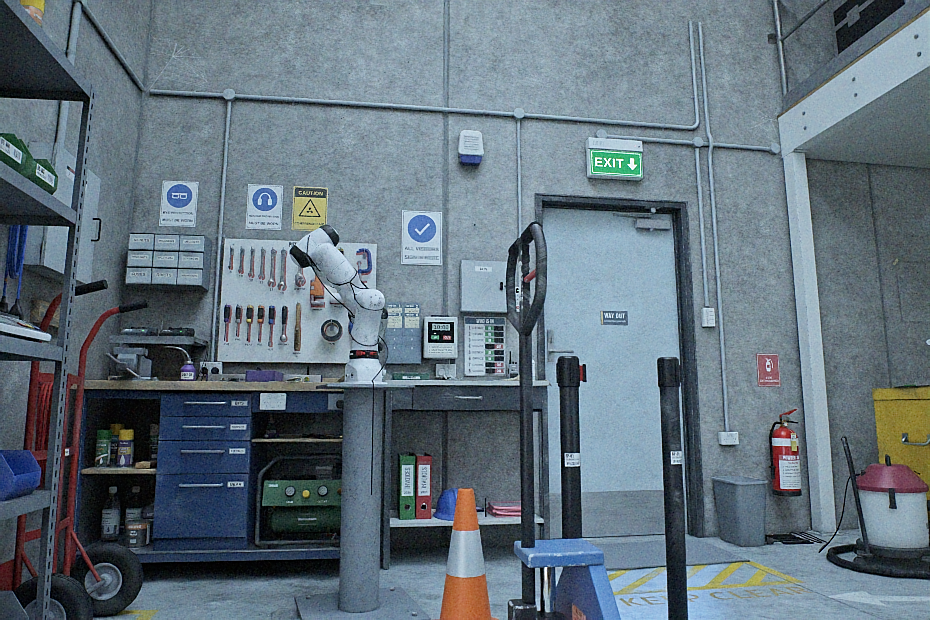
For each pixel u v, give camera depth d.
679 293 4.048
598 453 3.839
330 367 3.577
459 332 3.722
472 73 3.992
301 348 3.533
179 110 3.669
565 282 3.976
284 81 3.795
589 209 4.061
